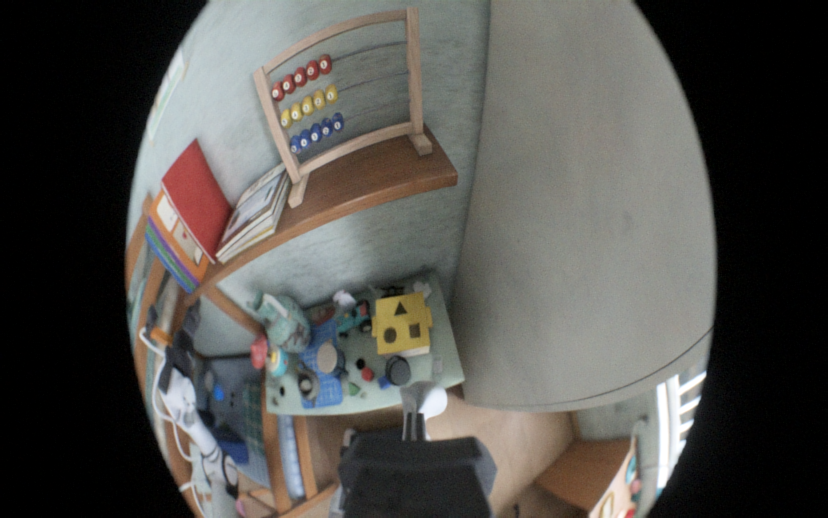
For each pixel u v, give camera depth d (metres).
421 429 0.131
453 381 0.568
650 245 0.063
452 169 0.245
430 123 0.356
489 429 1.014
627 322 0.102
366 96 0.276
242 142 0.202
